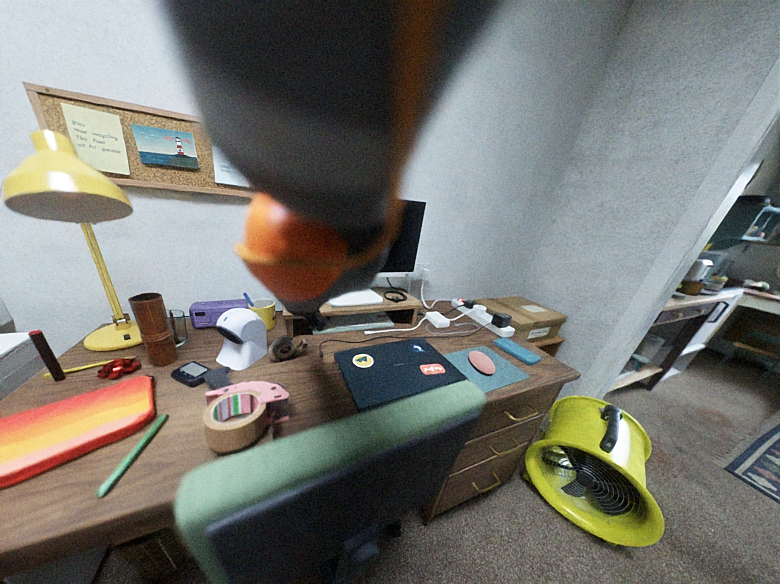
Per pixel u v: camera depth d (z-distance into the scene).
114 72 0.558
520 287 1.468
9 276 0.632
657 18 0.899
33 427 0.379
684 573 0.845
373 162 0.114
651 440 1.372
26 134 0.548
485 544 0.865
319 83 0.080
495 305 1.213
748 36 0.731
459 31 0.078
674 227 0.887
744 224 1.761
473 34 0.084
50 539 0.295
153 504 0.333
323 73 0.078
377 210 0.162
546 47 0.914
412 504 0.438
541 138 1.076
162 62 0.579
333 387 0.572
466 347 0.803
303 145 0.099
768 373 2.077
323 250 0.237
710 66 0.797
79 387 0.501
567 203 1.208
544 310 1.212
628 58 0.976
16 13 0.482
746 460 1.303
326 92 0.082
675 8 0.858
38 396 0.472
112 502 0.330
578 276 1.180
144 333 0.535
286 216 0.220
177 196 0.692
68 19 0.507
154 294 0.553
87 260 0.676
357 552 0.361
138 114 0.590
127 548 0.608
